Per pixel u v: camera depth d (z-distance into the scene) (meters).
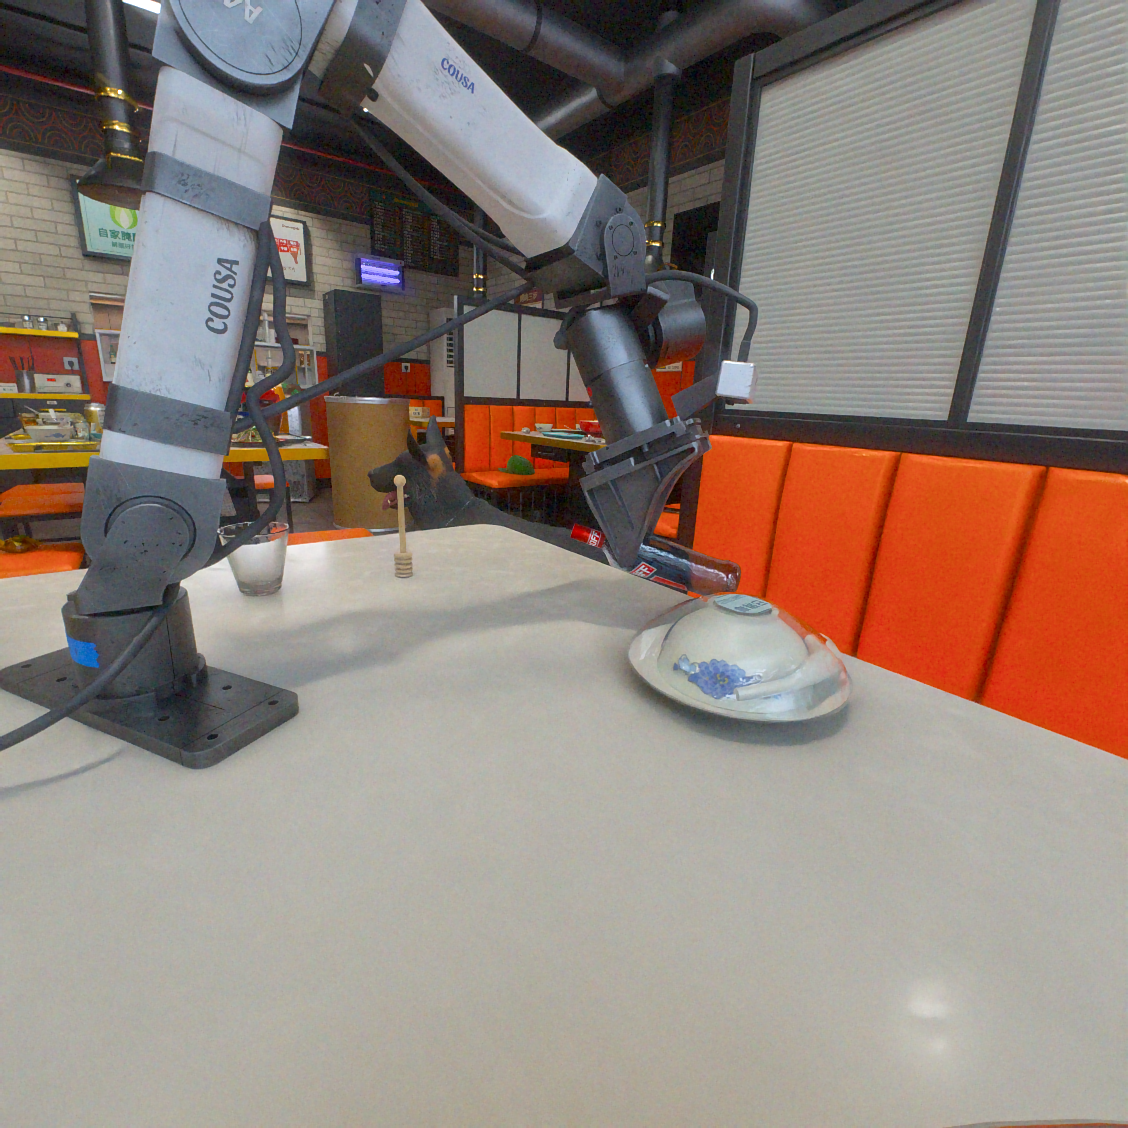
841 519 0.916
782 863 0.246
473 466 3.770
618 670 0.418
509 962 0.197
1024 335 0.742
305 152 4.709
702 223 3.549
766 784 0.298
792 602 1.008
